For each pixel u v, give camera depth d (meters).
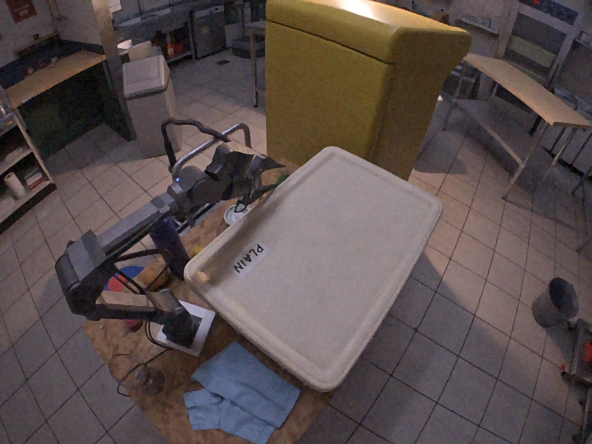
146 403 0.591
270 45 1.353
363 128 1.128
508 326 1.457
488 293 1.613
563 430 0.984
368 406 1.210
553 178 2.503
